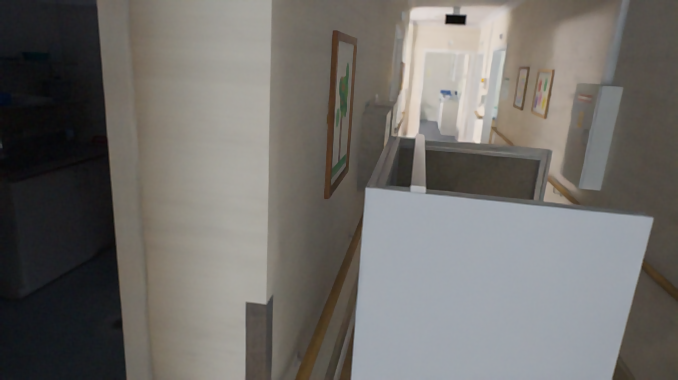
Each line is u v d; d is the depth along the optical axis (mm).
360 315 1194
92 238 3740
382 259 1142
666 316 2041
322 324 1483
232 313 1074
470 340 1157
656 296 2137
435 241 1105
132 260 1064
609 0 3065
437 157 1903
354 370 1241
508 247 1077
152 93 966
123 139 986
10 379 2429
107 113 977
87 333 2855
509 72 6304
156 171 1013
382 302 1173
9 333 2808
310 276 1535
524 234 1063
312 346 1366
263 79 916
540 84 4565
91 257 3844
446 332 1163
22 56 3576
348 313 2686
